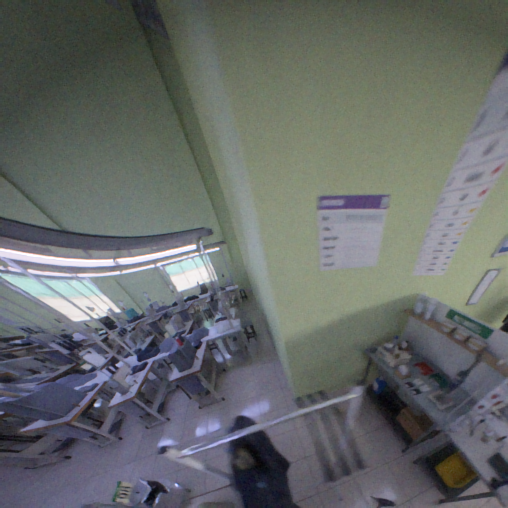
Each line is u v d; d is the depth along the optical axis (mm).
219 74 539
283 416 446
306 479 1812
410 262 1192
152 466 2029
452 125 733
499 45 686
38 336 3694
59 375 2698
